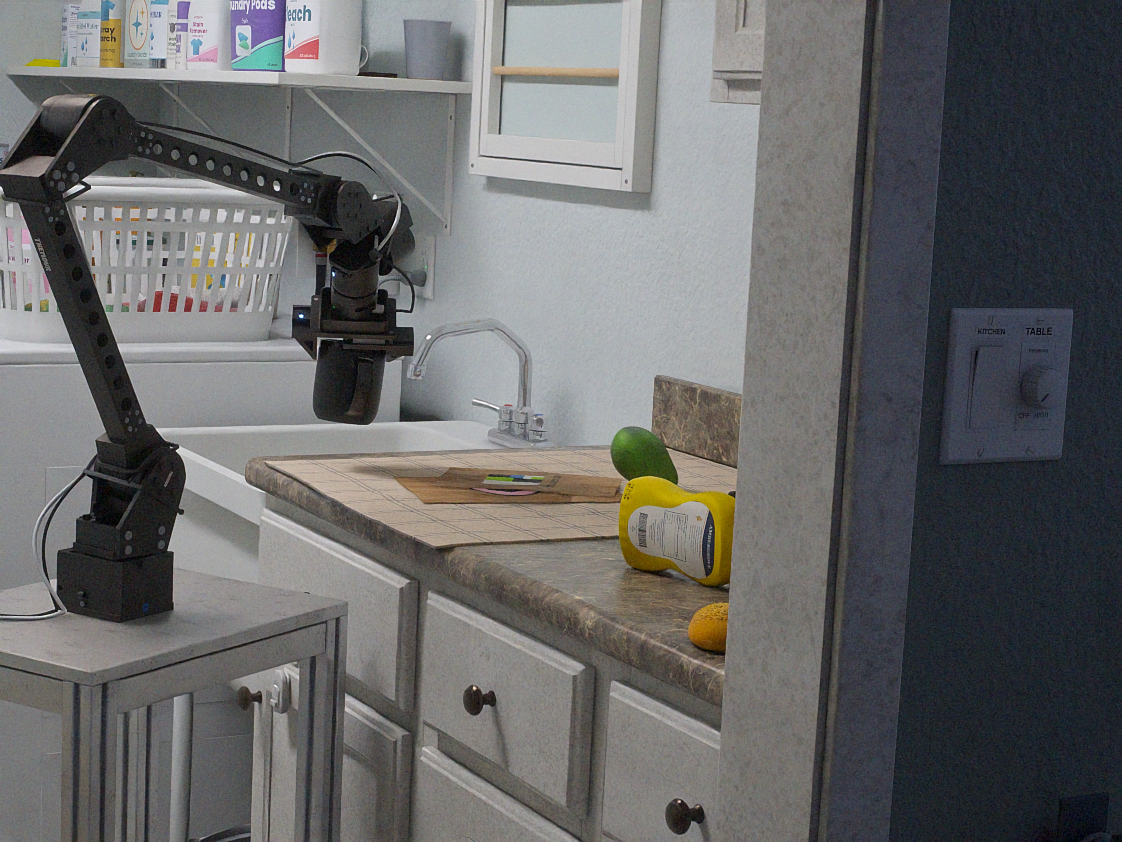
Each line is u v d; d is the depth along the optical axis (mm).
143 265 3840
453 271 3767
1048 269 1624
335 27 3557
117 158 2350
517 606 2228
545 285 3482
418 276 3839
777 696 1624
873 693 1585
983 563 1635
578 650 2171
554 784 2178
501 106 3584
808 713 1591
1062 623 1683
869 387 1542
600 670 2134
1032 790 1693
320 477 2738
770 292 1620
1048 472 1653
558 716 2167
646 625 2051
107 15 4420
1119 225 1651
